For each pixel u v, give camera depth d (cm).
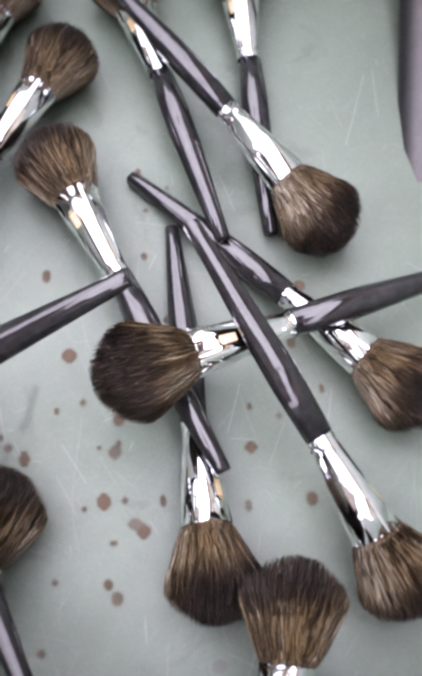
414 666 38.0
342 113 48.7
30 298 43.7
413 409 38.7
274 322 38.7
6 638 30.4
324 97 49.0
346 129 48.3
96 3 49.0
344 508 36.6
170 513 40.1
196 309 43.9
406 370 38.7
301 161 43.6
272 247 45.3
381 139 48.2
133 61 49.3
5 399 41.7
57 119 47.7
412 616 36.2
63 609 38.3
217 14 50.9
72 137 42.5
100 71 49.0
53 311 33.1
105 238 41.5
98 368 35.8
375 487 41.0
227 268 37.0
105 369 35.5
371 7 51.8
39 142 42.1
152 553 39.4
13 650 30.1
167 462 41.0
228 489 40.7
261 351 36.7
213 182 46.6
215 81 44.5
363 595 36.6
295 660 31.8
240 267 43.0
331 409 42.3
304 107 48.7
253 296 44.3
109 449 41.1
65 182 42.2
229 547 36.0
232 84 49.0
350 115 48.6
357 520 36.3
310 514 40.4
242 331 37.0
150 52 46.1
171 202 44.6
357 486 36.4
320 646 32.0
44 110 45.3
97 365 36.0
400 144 48.1
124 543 39.5
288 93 49.0
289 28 50.8
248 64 46.9
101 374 35.9
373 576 36.0
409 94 48.2
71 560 39.1
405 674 37.8
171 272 43.3
